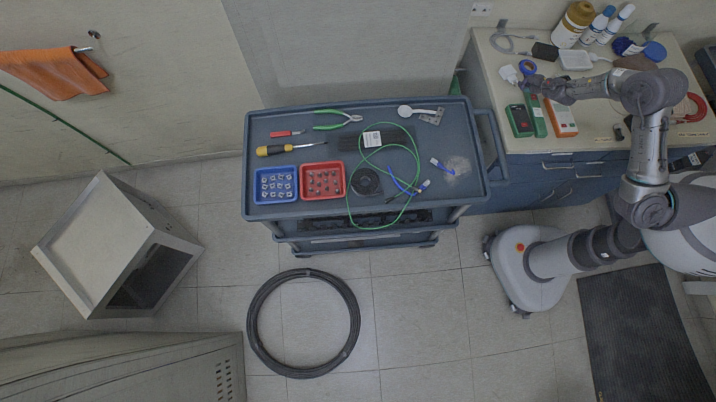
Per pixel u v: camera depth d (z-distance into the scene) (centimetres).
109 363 64.2
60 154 152.1
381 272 164.4
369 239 152.7
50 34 84.3
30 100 110.1
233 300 161.2
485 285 161.6
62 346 85.3
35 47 88.0
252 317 152.1
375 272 164.4
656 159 54.8
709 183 59.5
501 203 146.0
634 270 160.7
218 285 163.2
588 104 93.4
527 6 92.2
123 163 173.0
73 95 101.3
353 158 91.9
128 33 88.2
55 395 51.1
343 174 87.7
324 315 159.1
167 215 173.4
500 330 155.4
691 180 61.2
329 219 120.2
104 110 123.1
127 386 68.7
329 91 107.8
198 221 172.5
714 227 56.4
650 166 55.7
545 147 89.2
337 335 156.4
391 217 120.3
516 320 156.4
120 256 122.8
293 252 149.3
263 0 73.5
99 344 89.2
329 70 99.0
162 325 157.4
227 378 128.9
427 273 163.9
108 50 93.0
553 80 73.7
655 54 97.6
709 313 149.1
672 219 57.9
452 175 90.3
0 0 75.0
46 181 179.9
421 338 155.4
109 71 102.1
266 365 146.8
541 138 89.9
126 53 95.8
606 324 153.4
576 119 91.8
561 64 96.1
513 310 146.9
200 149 170.5
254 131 94.7
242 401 140.2
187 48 99.5
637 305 155.4
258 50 95.2
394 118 95.1
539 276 133.1
